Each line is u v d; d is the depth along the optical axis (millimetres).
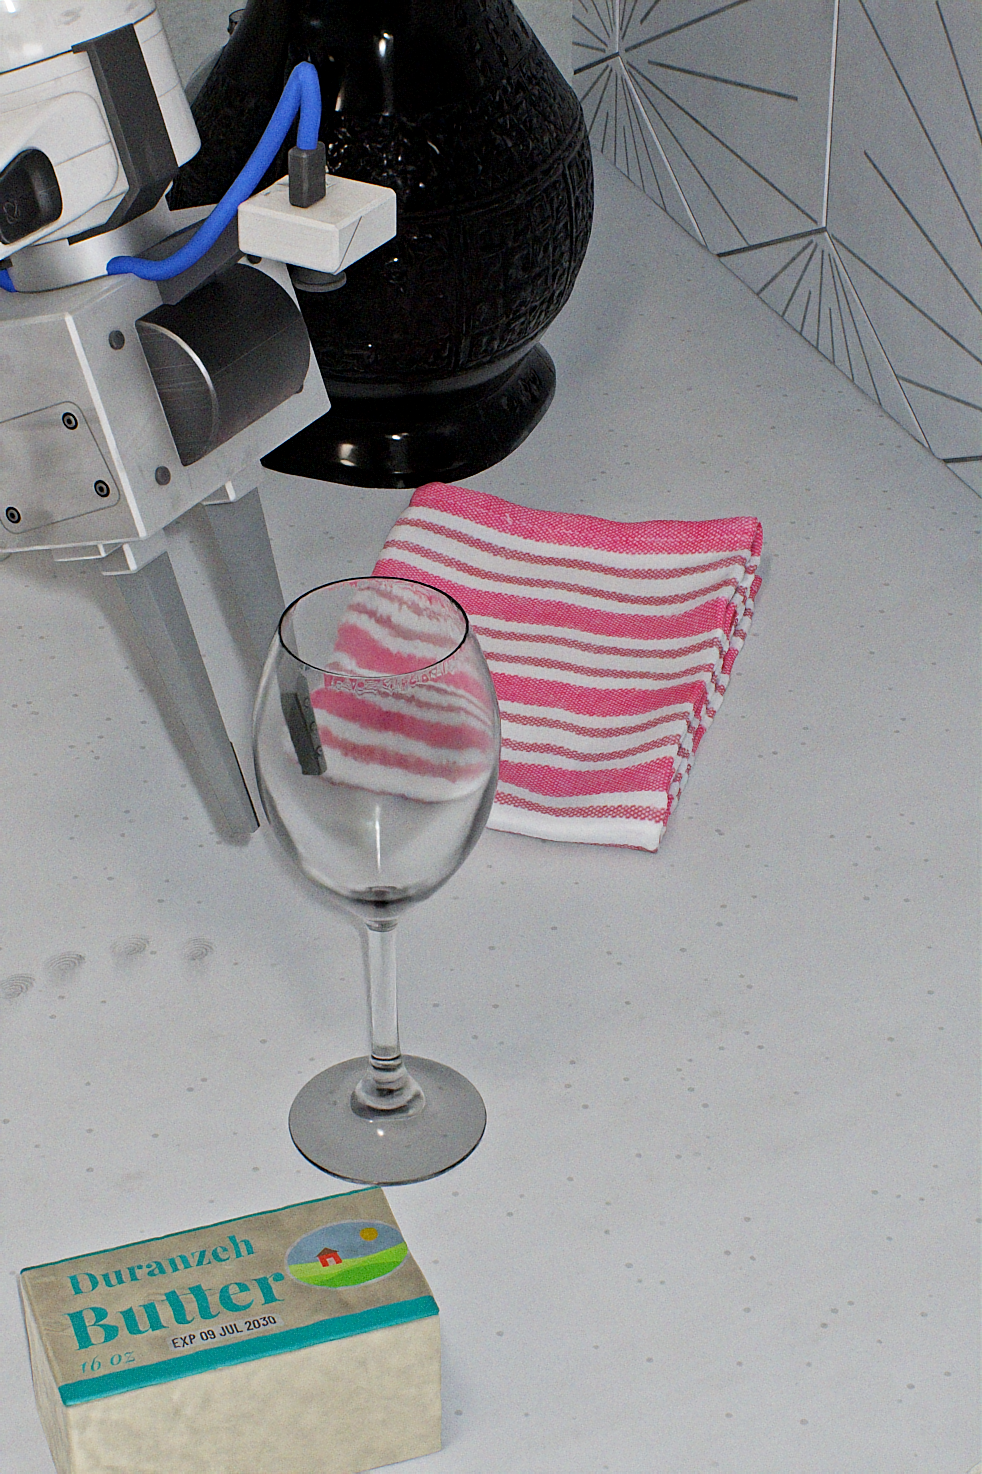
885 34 1535
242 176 1002
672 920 1286
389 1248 1046
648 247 1773
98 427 1022
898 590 1485
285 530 1531
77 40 1003
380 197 1010
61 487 1041
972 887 1302
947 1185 1160
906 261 1566
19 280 1051
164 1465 1018
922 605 1474
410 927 1283
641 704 1383
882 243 1584
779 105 1652
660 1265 1127
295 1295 1028
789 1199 1154
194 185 1505
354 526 1534
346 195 1010
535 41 1542
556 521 1499
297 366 1068
